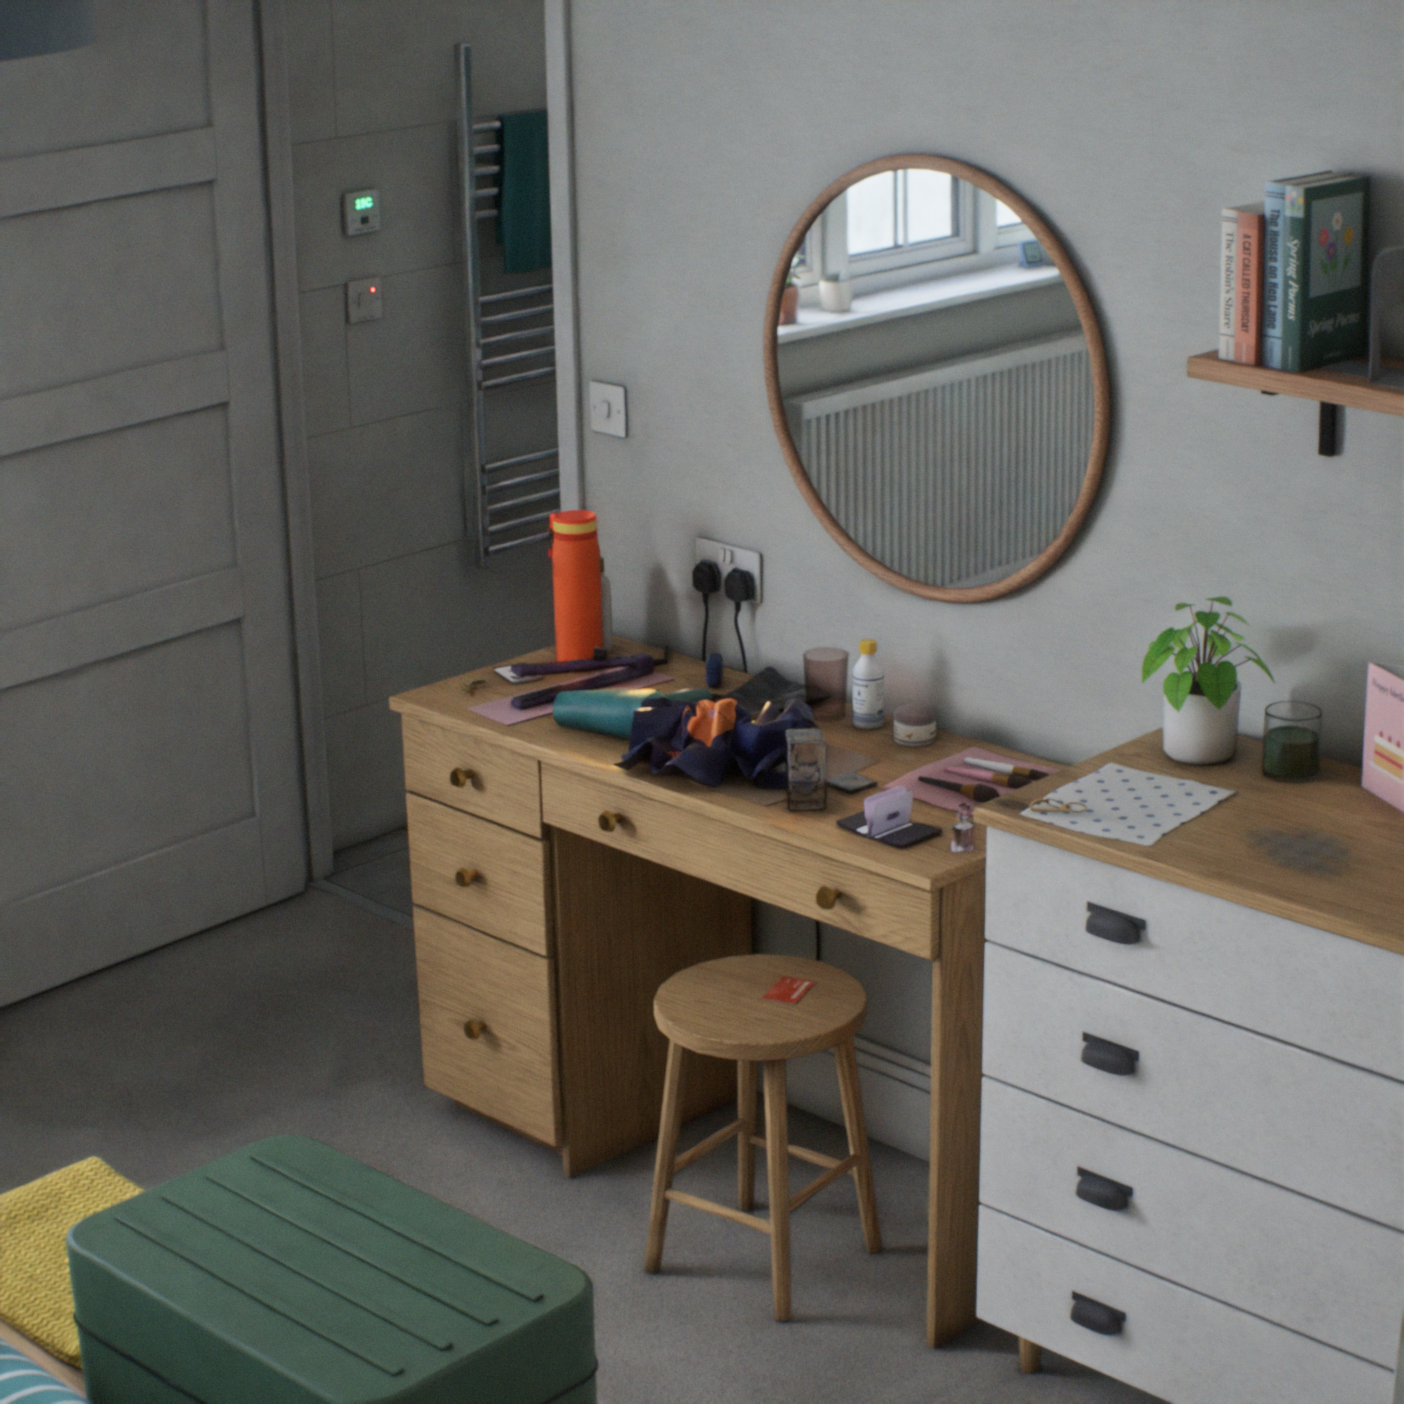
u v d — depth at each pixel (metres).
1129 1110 3.668
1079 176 3.946
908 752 4.277
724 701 4.223
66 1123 4.814
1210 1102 3.565
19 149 4.901
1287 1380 3.580
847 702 4.540
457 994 4.670
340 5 5.525
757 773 4.190
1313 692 3.881
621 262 4.660
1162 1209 3.668
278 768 5.661
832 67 4.223
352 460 5.815
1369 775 3.733
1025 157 4.006
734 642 4.693
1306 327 3.548
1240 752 3.892
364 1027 5.177
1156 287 3.901
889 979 4.627
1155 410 3.957
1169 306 3.893
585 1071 4.580
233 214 5.279
